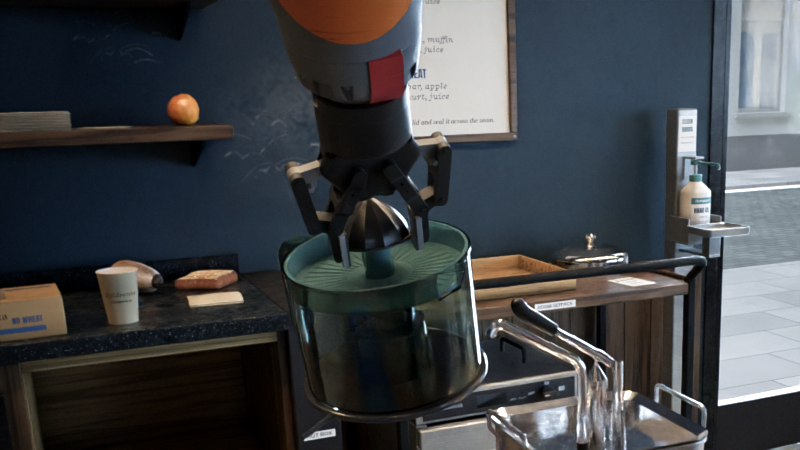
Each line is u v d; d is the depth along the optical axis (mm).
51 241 2310
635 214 2993
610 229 2967
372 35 684
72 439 2424
